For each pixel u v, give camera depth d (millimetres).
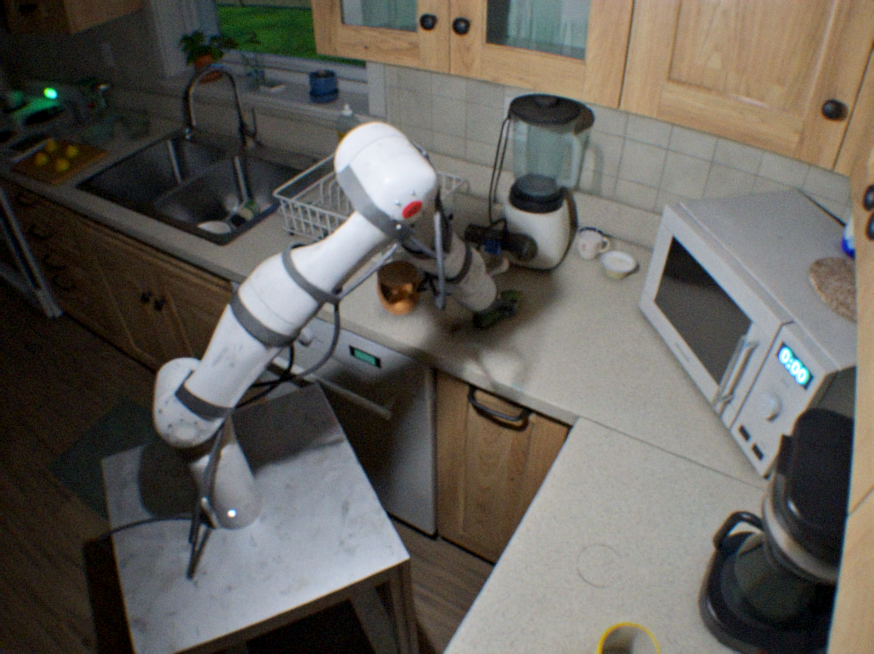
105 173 1891
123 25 2060
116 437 2161
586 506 936
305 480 1026
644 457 1005
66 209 1893
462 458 1441
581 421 1070
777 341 862
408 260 1452
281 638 1383
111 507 972
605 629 779
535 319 1283
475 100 1509
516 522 1488
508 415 1186
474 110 1529
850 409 876
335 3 1189
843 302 866
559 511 931
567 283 1376
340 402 1554
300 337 1416
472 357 1199
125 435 2169
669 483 962
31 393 2338
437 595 1720
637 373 1157
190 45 1916
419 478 1574
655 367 1168
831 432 619
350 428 1612
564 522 916
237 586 872
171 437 749
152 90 2203
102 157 1982
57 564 1746
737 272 946
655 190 1391
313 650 1362
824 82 792
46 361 2489
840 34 736
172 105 2170
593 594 822
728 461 988
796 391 832
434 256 707
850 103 786
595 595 820
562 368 1172
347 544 932
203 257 1483
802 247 1002
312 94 1826
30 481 1994
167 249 1565
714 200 1124
